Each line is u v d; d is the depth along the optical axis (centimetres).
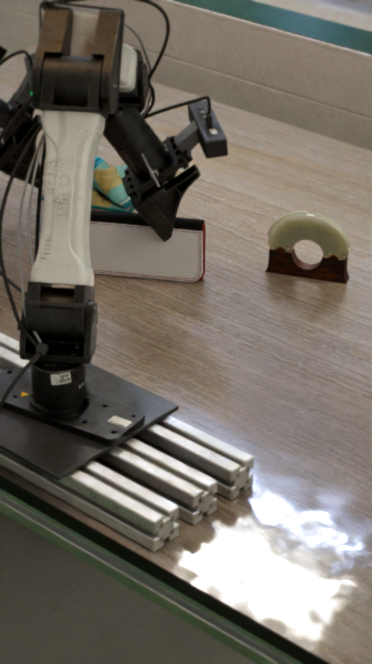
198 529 163.7
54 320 169.3
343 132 273.9
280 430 180.7
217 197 239.3
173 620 234.4
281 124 266.4
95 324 172.3
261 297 210.1
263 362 194.6
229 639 156.4
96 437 169.7
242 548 160.8
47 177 170.0
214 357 195.7
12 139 221.6
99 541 164.0
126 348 197.7
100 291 211.5
